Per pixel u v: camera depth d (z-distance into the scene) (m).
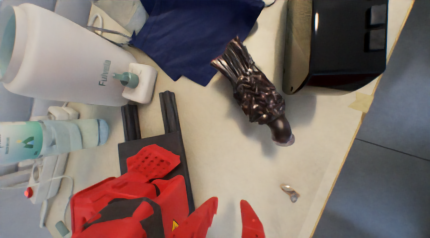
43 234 0.459
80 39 0.140
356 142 0.640
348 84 0.081
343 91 0.088
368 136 0.626
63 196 0.292
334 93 0.094
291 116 0.135
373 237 0.601
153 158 0.146
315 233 0.681
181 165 0.151
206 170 0.167
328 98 0.124
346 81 0.079
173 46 0.189
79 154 0.277
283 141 0.099
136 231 0.060
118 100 0.206
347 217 0.638
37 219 0.428
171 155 0.147
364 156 0.627
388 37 0.111
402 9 0.109
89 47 0.147
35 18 0.114
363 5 0.073
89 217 0.099
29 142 0.148
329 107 0.124
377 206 0.602
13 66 0.111
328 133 0.123
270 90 0.104
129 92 0.192
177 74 0.188
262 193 0.141
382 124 0.610
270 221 0.137
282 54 0.141
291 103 0.135
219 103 0.165
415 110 0.574
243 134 0.152
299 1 0.106
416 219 0.556
